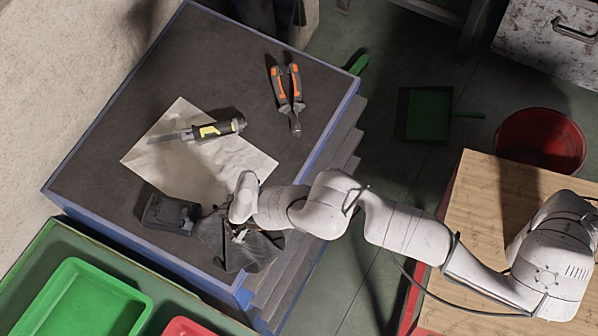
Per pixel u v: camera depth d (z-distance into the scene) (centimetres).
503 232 158.7
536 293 88.5
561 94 267.6
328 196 95.1
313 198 95.9
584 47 242.9
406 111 266.3
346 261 243.7
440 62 275.4
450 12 258.4
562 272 87.1
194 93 158.7
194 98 158.2
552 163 252.0
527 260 89.6
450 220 160.3
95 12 140.1
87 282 155.7
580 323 150.2
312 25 275.8
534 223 131.5
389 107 268.1
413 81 272.4
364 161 259.2
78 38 138.8
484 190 163.0
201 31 165.5
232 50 163.1
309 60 161.3
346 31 283.0
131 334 146.0
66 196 149.4
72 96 145.8
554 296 87.9
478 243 157.9
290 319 236.2
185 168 151.1
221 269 140.9
